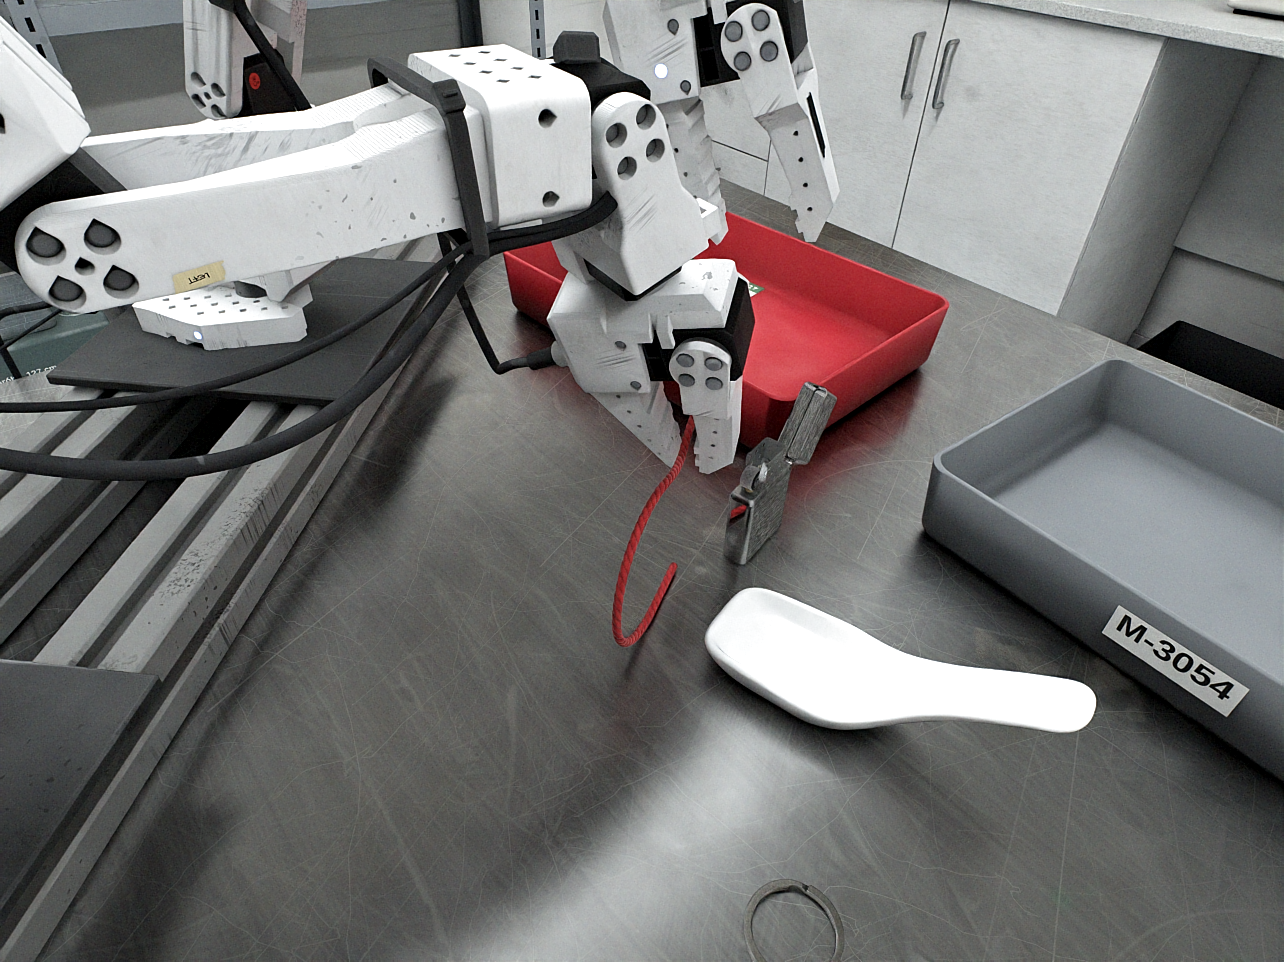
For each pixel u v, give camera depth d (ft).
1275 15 4.859
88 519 1.245
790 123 0.989
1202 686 1.012
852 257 2.147
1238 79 5.842
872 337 1.794
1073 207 5.516
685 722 1.044
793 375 1.667
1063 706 0.865
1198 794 0.984
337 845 0.910
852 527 1.336
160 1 4.510
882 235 6.783
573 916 0.858
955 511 1.233
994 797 0.974
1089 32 5.030
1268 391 6.338
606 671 1.102
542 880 0.886
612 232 0.790
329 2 5.049
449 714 1.044
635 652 1.128
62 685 0.885
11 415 1.517
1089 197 5.412
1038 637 1.166
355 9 6.136
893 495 1.401
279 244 0.603
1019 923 0.864
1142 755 1.023
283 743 1.006
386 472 1.415
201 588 1.034
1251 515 1.364
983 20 5.484
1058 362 1.758
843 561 1.275
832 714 0.993
